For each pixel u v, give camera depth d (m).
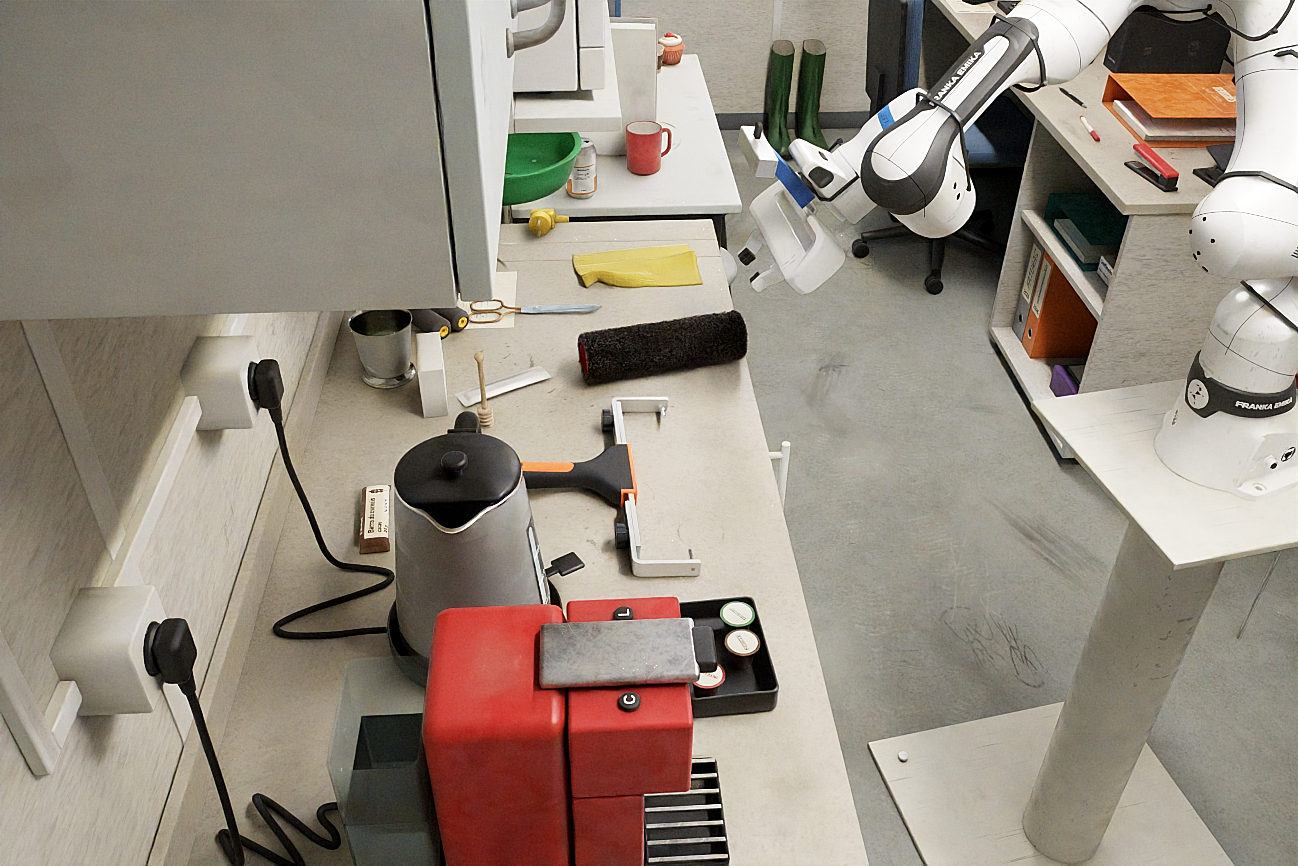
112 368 0.880
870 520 2.673
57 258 0.575
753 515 1.329
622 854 0.892
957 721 2.203
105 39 0.510
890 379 3.146
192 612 1.040
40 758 0.721
